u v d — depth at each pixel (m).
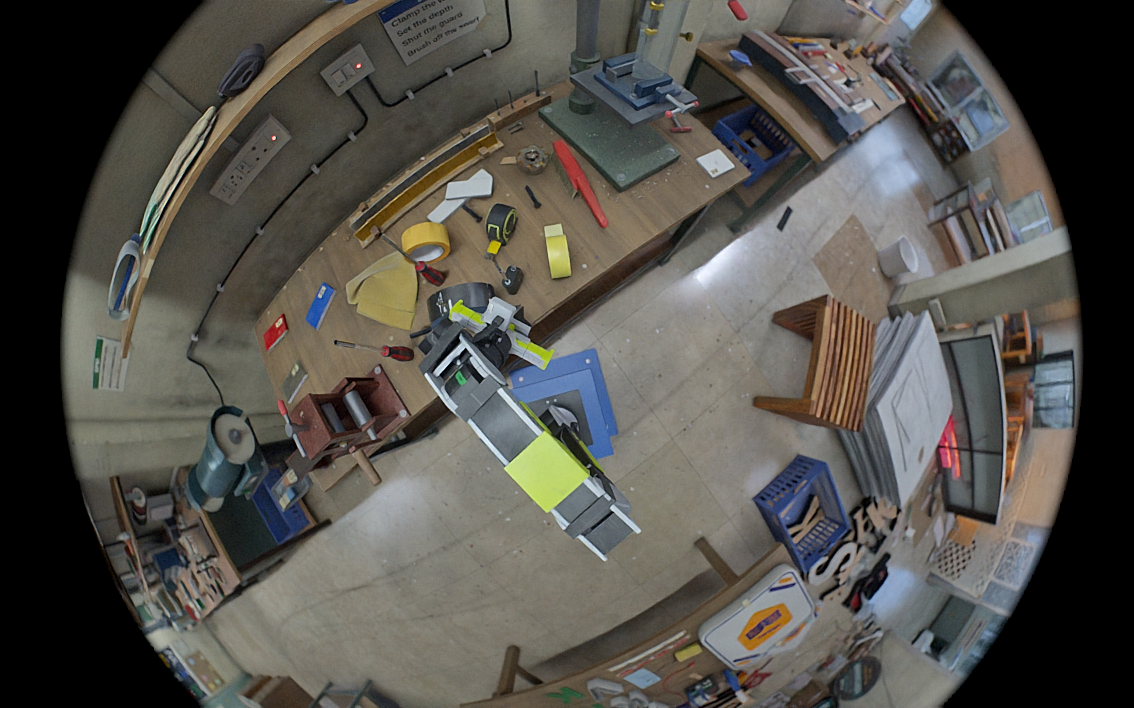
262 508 1.167
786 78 0.755
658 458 1.468
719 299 1.532
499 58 0.582
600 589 1.407
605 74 0.498
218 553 0.566
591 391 0.793
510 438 0.370
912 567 1.355
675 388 1.495
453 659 1.341
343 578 1.377
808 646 1.326
